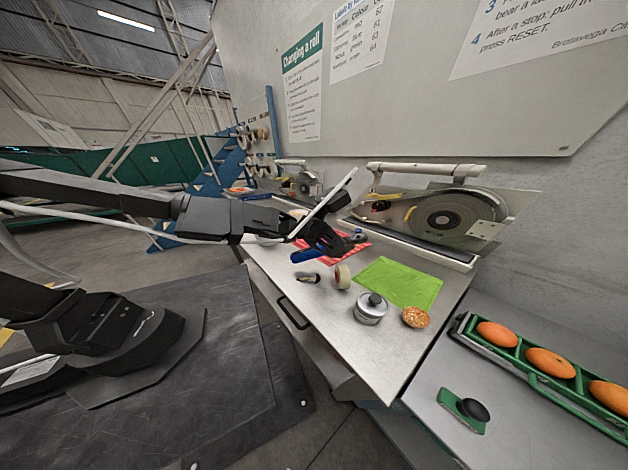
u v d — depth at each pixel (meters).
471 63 0.366
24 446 0.206
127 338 0.262
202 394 0.250
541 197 0.390
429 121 0.465
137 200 0.146
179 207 0.163
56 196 0.128
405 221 0.514
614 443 0.255
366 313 0.283
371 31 0.467
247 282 0.470
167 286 0.458
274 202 1.145
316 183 0.843
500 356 0.337
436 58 0.401
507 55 0.330
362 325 0.315
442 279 0.429
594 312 0.413
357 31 0.491
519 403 0.297
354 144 0.671
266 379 0.266
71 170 2.214
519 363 0.316
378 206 0.572
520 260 0.470
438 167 0.409
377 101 0.538
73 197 0.131
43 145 1.990
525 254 0.457
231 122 12.896
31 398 0.241
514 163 0.396
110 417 0.228
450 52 0.381
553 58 0.298
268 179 1.391
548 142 0.341
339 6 0.495
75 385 0.255
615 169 0.310
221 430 0.217
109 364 0.239
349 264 0.490
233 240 0.202
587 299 0.411
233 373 0.274
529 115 0.343
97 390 0.249
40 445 0.207
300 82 0.725
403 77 0.462
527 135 0.356
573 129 0.315
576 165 0.338
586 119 0.301
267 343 0.958
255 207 0.210
